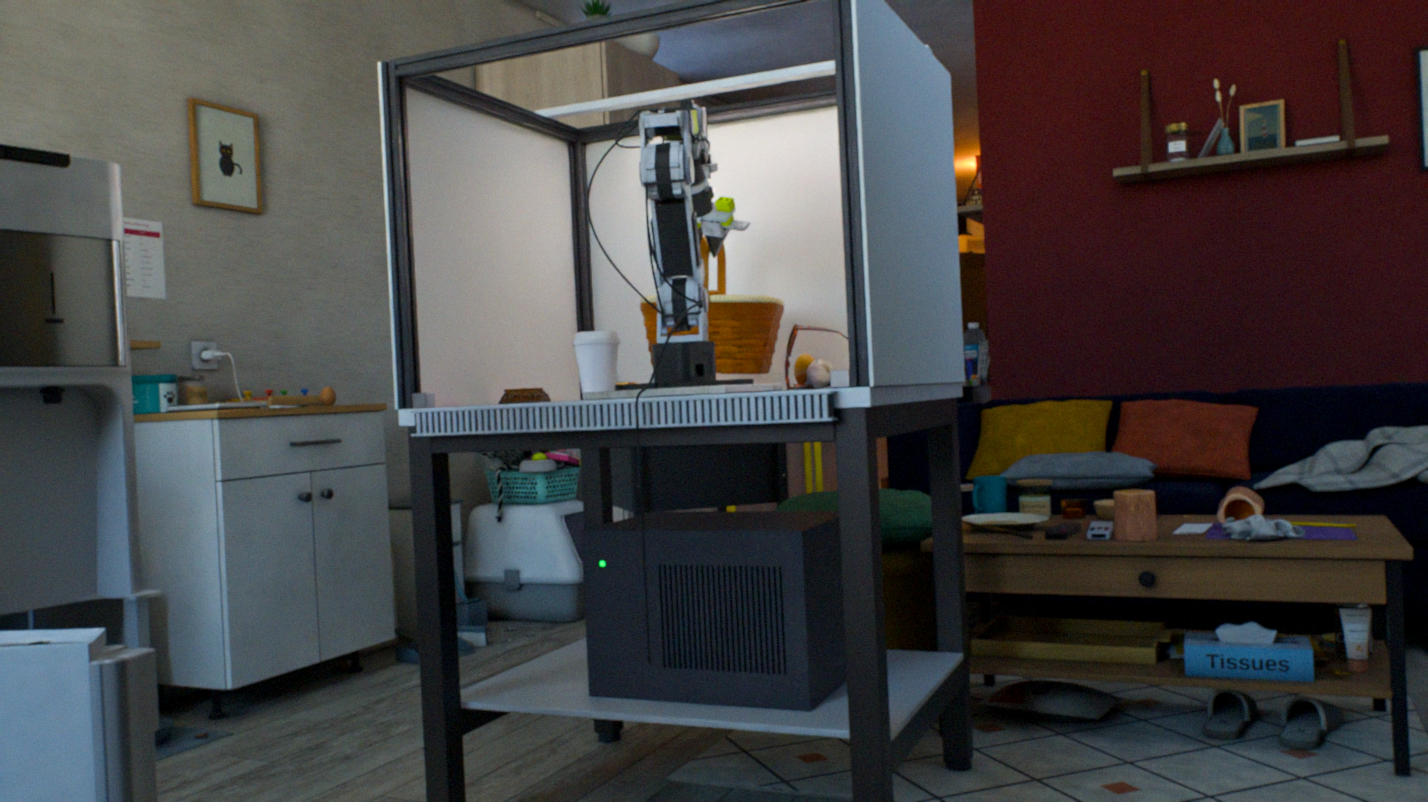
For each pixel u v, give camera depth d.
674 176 1.815
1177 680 2.264
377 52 4.007
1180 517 2.660
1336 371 3.787
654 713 1.919
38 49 2.881
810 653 1.891
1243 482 3.313
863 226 1.678
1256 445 3.613
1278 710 2.546
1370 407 3.487
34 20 2.875
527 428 1.885
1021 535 2.427
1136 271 4.044
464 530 4.332
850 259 1.687
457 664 2.051
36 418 1.198
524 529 4.021
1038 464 3.312
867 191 1.691
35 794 0.928
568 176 2.597
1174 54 3.973
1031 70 4.179
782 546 1.894
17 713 0.928
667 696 1.986
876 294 1.712
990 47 4.240
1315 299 3.808
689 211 1.876
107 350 1.221
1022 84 4.194
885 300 1.757
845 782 2.218
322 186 3.743
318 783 2.382
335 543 3.187
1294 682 2.194
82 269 1.200
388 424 3.979
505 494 4.196
